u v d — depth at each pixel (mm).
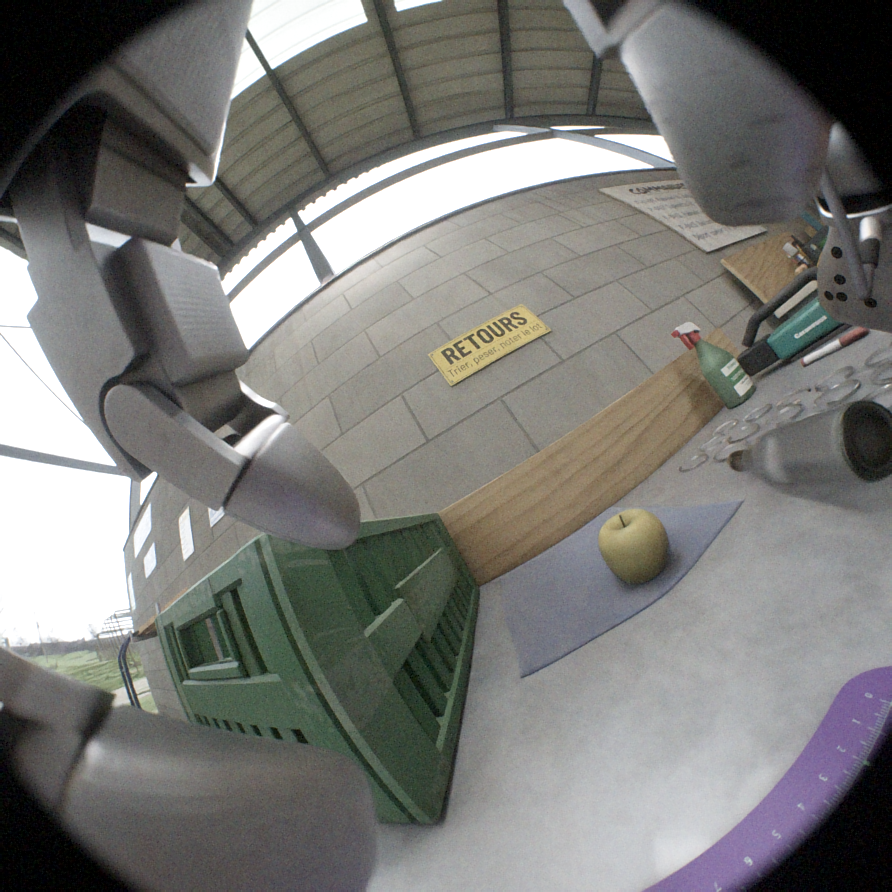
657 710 55
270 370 924
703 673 54
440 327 711
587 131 1299
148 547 1107
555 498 450
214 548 808
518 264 701
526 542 447
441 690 132
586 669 113
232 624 97
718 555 109
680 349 489
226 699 84
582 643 139
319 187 2379
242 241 2706
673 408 407
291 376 861
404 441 653
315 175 2369
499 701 126
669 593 121
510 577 400
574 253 655
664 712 52
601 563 242
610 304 578
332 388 773
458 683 151
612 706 74
